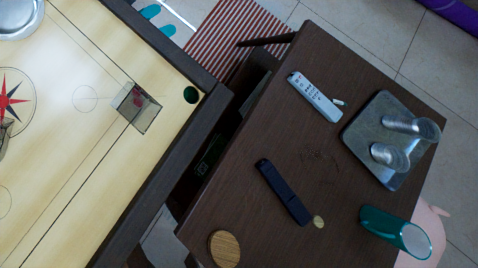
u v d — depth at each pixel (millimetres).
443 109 1201
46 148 533
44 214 495
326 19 1339
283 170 740
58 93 570
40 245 479
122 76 586
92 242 482
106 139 542
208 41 1279
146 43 613
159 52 593
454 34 1328
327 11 1354
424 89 1230
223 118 1036
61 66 590
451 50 1299
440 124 793
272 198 717
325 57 855
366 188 730
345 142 768
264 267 665
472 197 1084
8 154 528
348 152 760
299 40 872
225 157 748
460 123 1182
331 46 868
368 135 776
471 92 1231
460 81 1247
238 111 1047
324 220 702
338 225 699
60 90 572
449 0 1288
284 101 805
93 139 541
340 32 1317
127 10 620
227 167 740
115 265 457
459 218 1058
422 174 745
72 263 471
